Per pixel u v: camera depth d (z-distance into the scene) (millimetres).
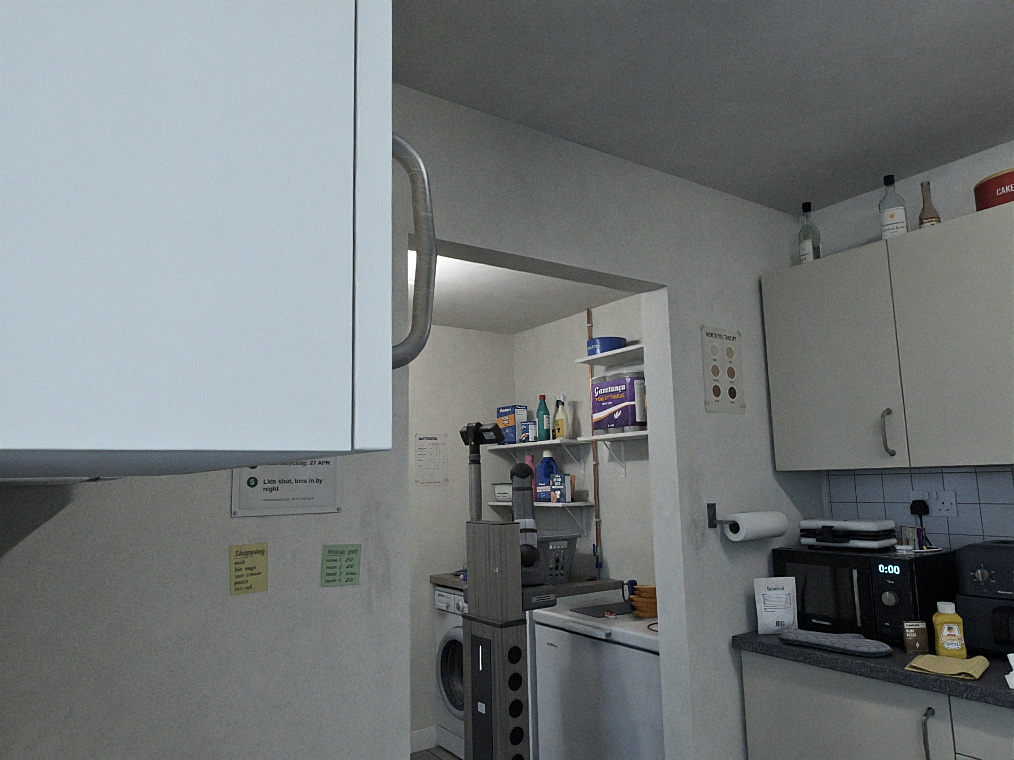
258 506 1465
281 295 283
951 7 1557
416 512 3889
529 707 3094
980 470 2205
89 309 244
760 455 2463
